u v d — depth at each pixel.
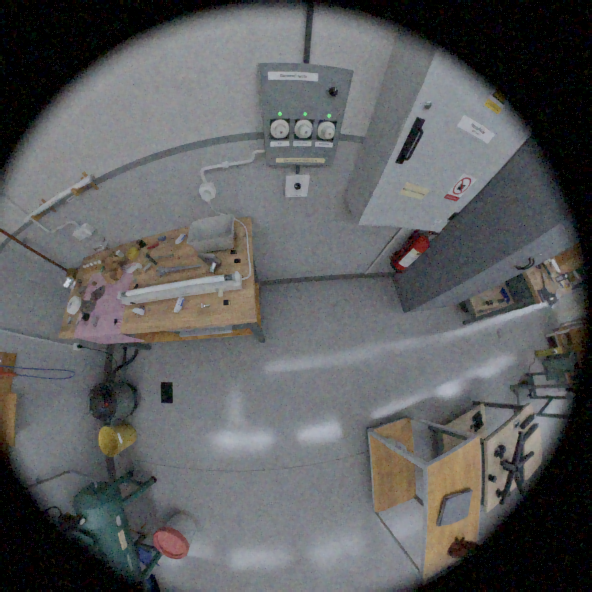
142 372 1.355
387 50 0.180
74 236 0.632
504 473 0.465
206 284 0.658
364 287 1.654
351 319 1.538
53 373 0.734
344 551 0.761
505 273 0.741
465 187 0.437
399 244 1.164
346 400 1.293
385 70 0.235
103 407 0.866
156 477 1.013
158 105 0.294
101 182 0.453
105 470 0.887
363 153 0.513
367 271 1.528
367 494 0.979
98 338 0.664
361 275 1.644
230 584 0.606
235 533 0.858
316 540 0.829
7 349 0.433
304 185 0.663
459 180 0.415
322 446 1.164
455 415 1.163
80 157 0.326
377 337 1.476
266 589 0.594
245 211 0.814
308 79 0.269
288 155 0.509
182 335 0.811
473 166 0.344
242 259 0.743
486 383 1.239
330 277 1.633
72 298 0.654
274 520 0.920
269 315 1.555
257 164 0.579
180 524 0.778
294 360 1.418
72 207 0.485
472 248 0.740
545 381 1.109
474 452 0.494
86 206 0.516
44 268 0.719
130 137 0.352
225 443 1.172
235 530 0.871
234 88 0.304
